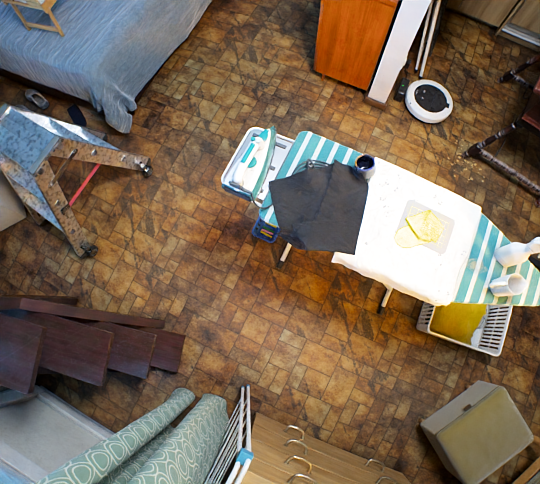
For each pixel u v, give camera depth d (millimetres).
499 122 2184
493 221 2025
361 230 1105
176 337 1806
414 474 1709
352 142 2162
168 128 2218
